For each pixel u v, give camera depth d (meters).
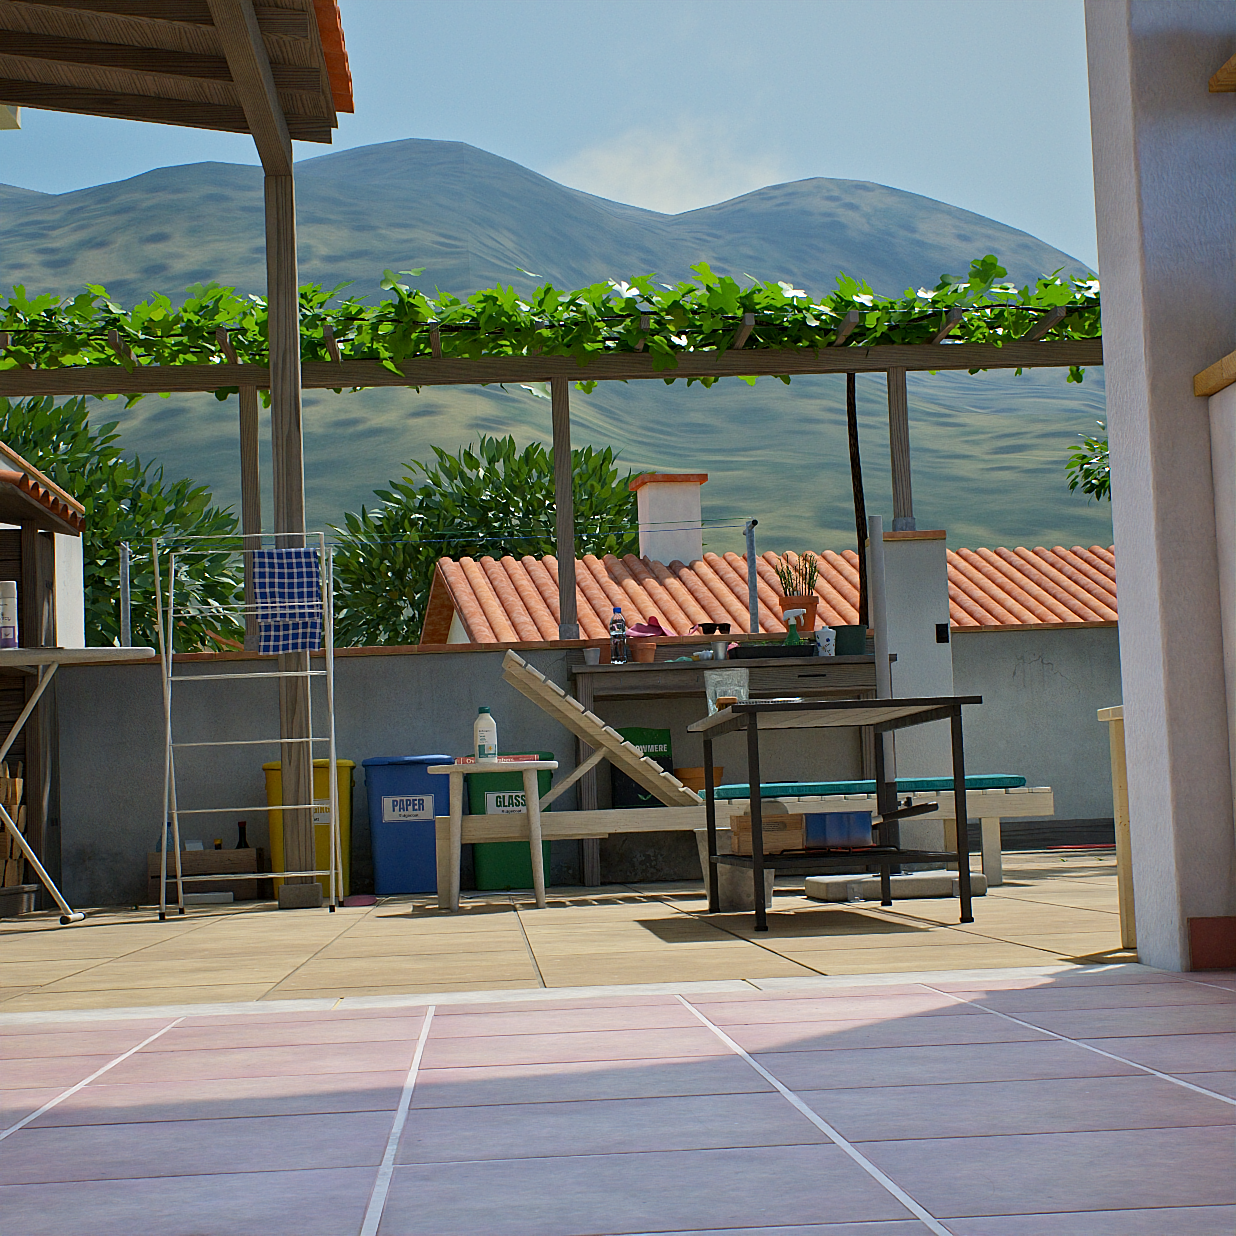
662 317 9.479
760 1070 2.430
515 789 9.195
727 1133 1.956
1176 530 3.598
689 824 7.423
